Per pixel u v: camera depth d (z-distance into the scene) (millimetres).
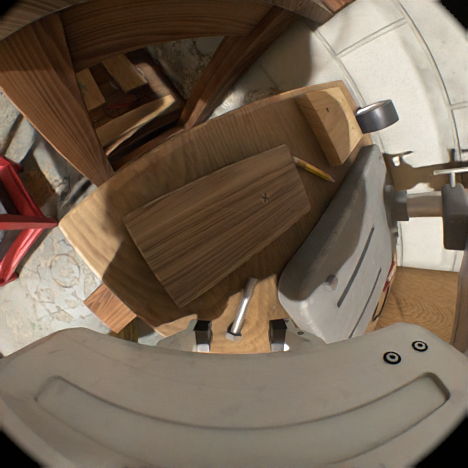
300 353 60
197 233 98
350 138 210
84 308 655
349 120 217
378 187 224
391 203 236
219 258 104
